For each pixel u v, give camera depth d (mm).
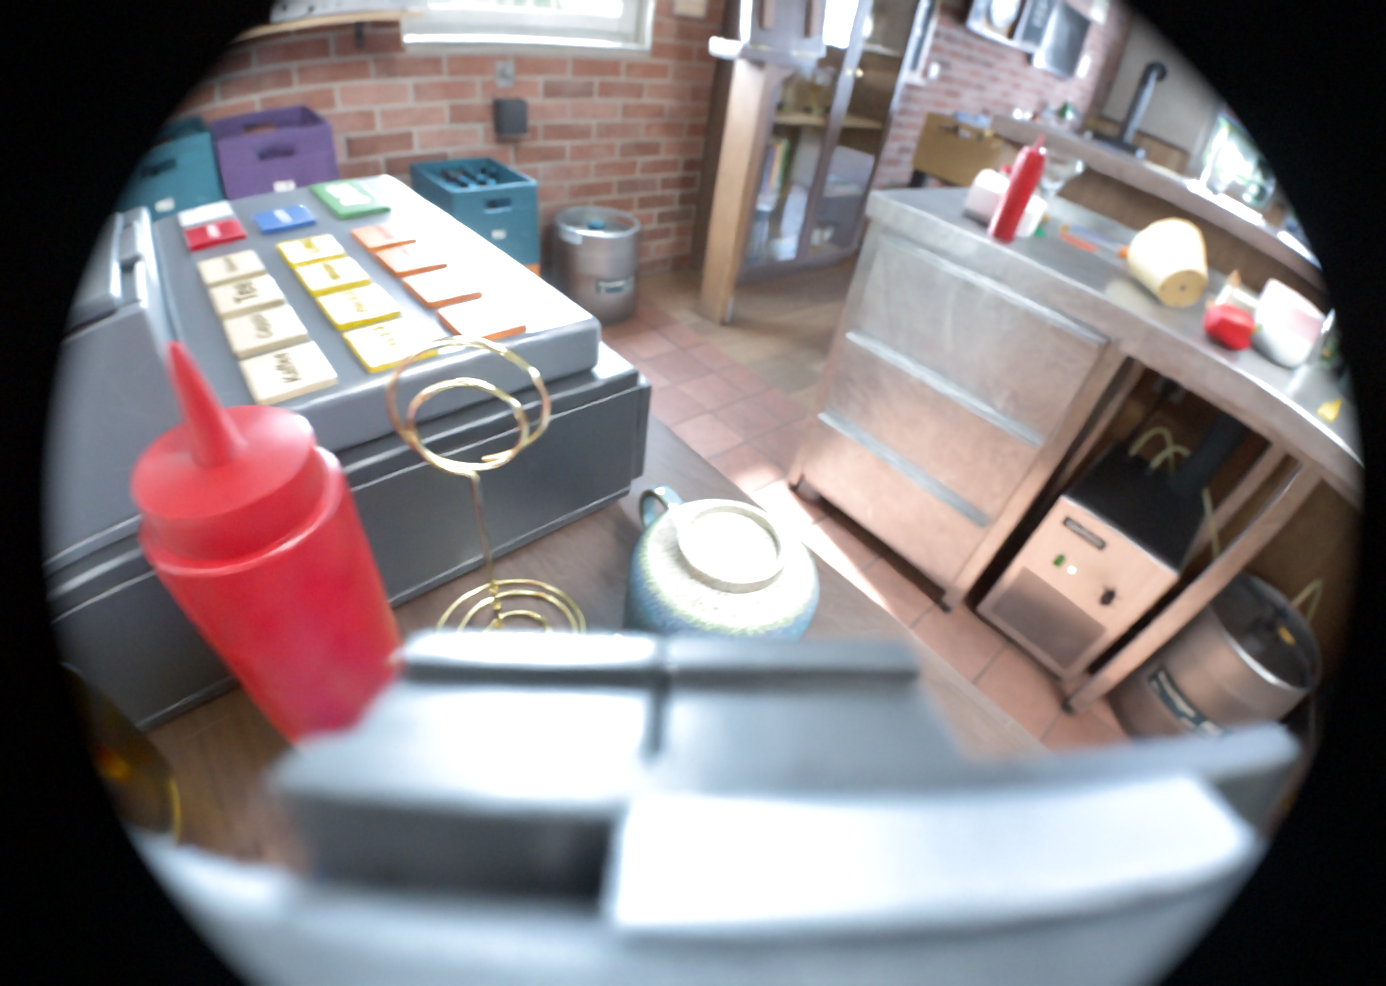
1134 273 1071
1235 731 1120
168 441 135
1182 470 1284
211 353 235
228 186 1277
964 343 1232
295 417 150
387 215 378
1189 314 1009
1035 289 1049
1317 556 1221
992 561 1741
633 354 2329
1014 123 1315
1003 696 1388
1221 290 1207
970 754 296
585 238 2183
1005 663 1463
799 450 1740
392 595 299
